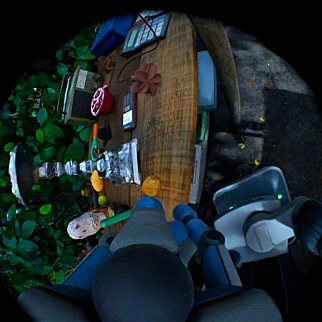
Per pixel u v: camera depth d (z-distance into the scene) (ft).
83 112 1.029
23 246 1.490
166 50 0.531
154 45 0.563
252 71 1.516
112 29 0.490
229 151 2.547
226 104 2.259
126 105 0.827
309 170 1.368
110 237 0.265
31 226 1.711
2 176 1.326
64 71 1.558
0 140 1.242
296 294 0.404
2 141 1.307
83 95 0.947
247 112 2.017
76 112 0.963
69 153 2.768
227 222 1.453
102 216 1.138
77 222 0.900
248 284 0.952
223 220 1.485
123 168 0.856
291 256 0.862
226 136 2.489
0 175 1.276
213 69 1.431
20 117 1.430
